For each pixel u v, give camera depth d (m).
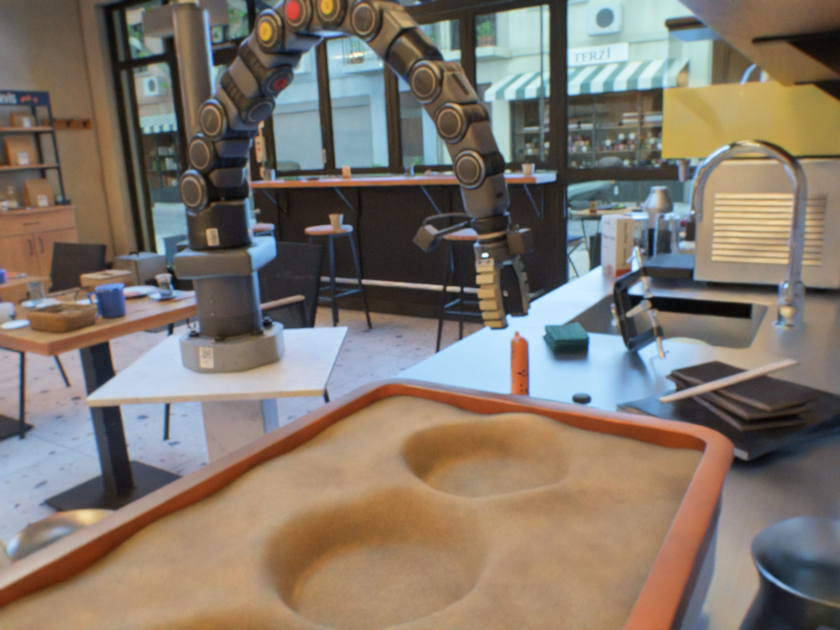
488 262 0.769
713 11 0.514
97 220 6.646
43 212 5.785
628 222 1.649
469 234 3.913
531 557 0.352
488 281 0.769
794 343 1.079
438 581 0.378
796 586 0.410
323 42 4.994
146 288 2.606
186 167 6.123
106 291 2.163
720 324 1.413
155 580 0.346
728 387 0.765
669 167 3.918
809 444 0.722
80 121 6.373
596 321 1.443
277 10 0.843
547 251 4.449
